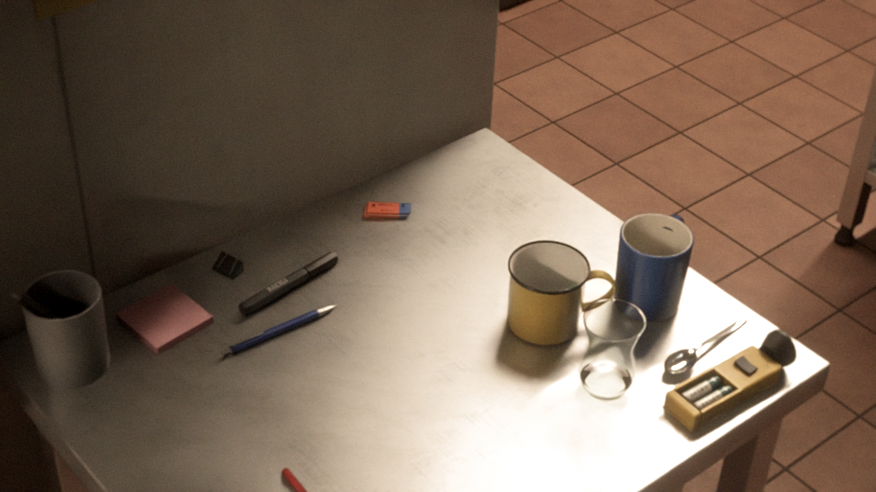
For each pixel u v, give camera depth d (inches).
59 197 57.62
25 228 57.29
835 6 144.27
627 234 60.40
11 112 53.99
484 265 63.28
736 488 63.05
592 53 135.19
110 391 56.27
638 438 55.13
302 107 64.04
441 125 71.05
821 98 130.12
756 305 106.55
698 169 120.45
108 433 54.46
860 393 99.32
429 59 67.94
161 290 60.64
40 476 65.20
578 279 59.77
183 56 58.07
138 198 60.43
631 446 54.78
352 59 64.55
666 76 132.30
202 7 57.41
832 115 127.88
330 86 64.52
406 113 68.86
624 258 59.15
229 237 65.27
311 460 53.69
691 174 119.83
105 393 56.17
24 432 63.10
